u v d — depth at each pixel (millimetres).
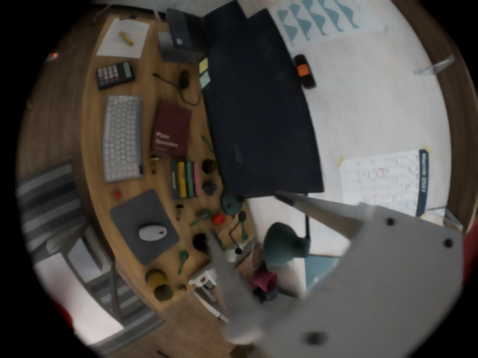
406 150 327
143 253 340
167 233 431
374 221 60
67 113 340
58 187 314
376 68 306
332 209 104
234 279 69
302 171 301
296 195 143
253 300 54
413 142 300
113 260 556
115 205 299
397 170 366
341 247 577
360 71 351
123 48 255
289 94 269
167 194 460
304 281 769
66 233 276
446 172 205
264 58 271
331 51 384
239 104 350
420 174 299
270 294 728
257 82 302
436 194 250
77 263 254
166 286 347
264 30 241
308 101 519
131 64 297
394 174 377
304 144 283
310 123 264
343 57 367
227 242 662
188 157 547
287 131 297
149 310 642
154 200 413
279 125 304
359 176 473
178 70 496
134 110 347
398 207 381
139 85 360
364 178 461
